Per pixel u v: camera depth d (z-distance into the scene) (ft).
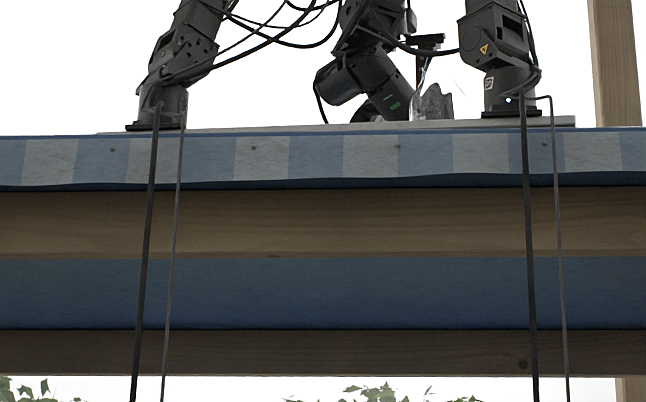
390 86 4.929
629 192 4.047
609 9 8.360
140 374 6.104
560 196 4.061
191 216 4.141
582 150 3.870
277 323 6.021
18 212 4.200
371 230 4.067
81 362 6.138
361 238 4.059
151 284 5.375
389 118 5.001
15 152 4.037
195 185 4.152
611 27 8.303
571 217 4.028
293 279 5.253
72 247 4.131
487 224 4.042
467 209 4.069
